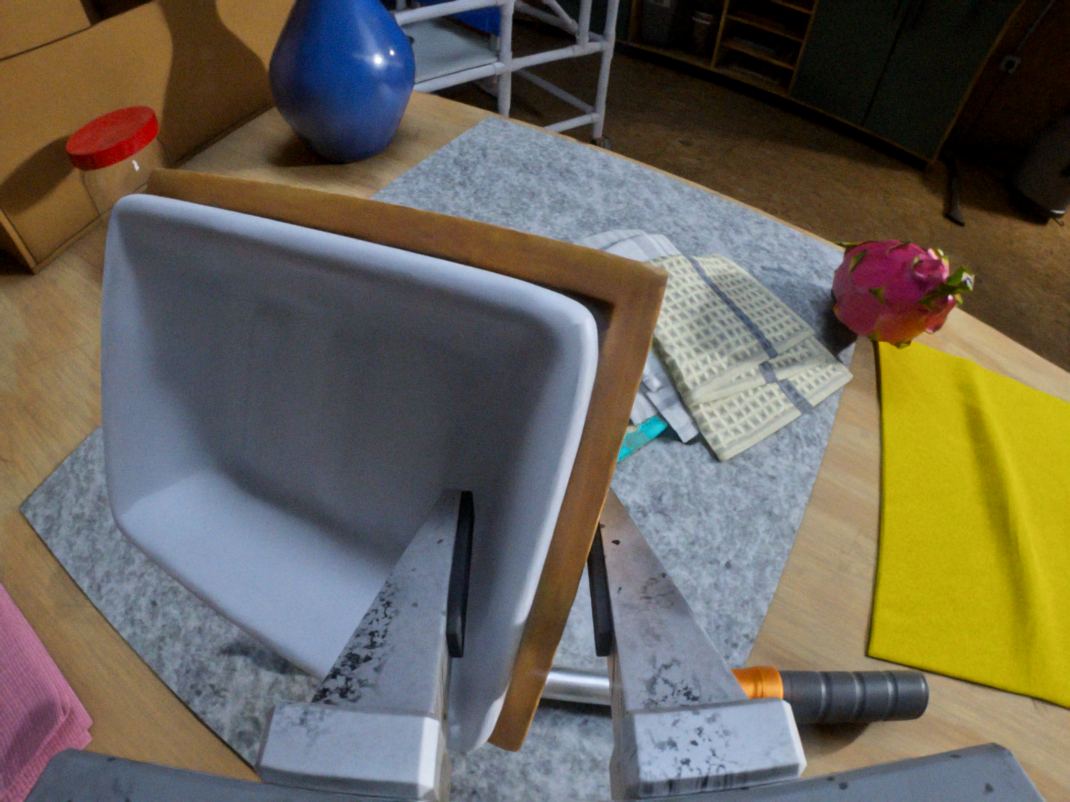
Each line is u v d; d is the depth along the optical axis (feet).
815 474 1.098
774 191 6.888
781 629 0.920
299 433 0.437
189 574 0.398
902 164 7.836
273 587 0.396
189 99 1.580
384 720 0.222
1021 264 6.594
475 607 0.348
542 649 0.333
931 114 6.930
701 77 8.855
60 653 0.809
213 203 0.370
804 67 7.595
